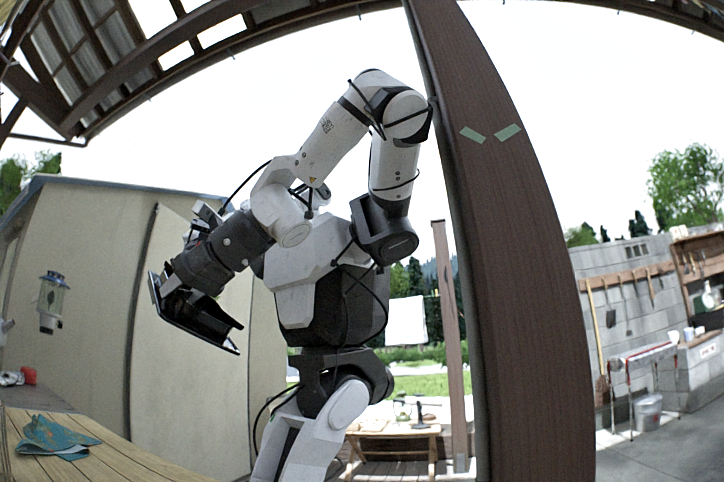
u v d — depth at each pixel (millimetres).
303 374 607
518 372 272
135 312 1107
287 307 637
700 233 2048
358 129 407
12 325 278
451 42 504
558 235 320
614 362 1773
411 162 499
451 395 1971
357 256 651
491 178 367
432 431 1702
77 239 831
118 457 267
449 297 2268
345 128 400
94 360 816
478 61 467
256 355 2148
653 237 2337
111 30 1247
